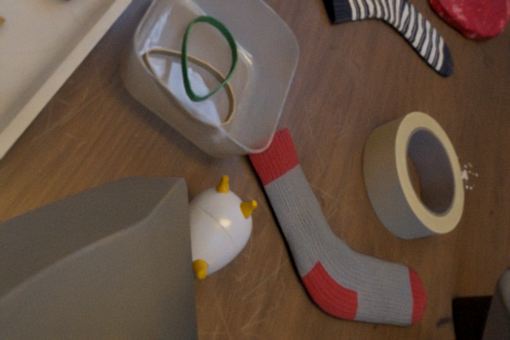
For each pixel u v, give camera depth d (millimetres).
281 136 378
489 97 660
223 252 286
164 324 84
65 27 293
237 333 323
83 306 63
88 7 305
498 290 57
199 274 273
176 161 324
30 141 268
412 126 448
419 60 563
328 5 471
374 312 401
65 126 282
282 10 429
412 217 423
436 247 495
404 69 537
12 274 55
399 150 426
